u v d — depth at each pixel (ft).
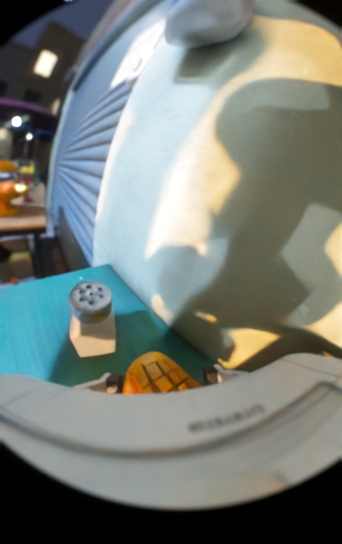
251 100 0.287
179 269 0.554
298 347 0.298
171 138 0.493
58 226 4.286
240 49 0.224
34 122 5.983
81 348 0.300
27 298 0.389
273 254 0.345
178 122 0.460
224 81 0.311
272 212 0.334
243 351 0.420
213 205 0.436
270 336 0.359
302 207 0.282
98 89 1.578
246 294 0.404
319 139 0.212
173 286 0.586
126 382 0.222
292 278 0.317
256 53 0.203
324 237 0.255
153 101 0.522
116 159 0.756
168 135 0.499
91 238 1.720
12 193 0.790
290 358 0.175
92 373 0.297
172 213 0.539
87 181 1.690
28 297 0.396
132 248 0.730
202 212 0.463
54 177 5.493
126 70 0.971
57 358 0.278
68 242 3.017
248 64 0.239
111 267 0.887
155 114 0.525
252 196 0.360
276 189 0.316
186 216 0.503
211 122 0.384
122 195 0.738
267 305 0.365
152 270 0.653
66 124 3.956
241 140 0.343
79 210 2.154
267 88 0.244
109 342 0.352
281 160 0.291
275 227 0.334
